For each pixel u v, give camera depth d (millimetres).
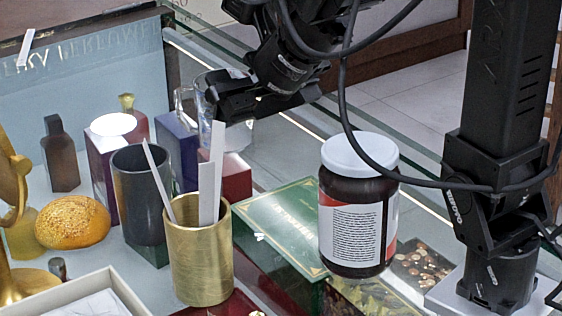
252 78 854
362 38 3033
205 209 671
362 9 785
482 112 618
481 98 614
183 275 707
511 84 587
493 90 601
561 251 665
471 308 689
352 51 618
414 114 2905
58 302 674
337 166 690
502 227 684
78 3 1421
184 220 732
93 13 1373
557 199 2252
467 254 686
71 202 806
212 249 692
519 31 565
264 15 861
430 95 3032
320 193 722
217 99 820
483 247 642
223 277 714
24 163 571
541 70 598
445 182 629
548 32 583
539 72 598
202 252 690
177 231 682
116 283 687
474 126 630
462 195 644
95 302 673
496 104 603
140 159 811
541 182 659
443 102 2981
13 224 628
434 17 3205
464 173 649
